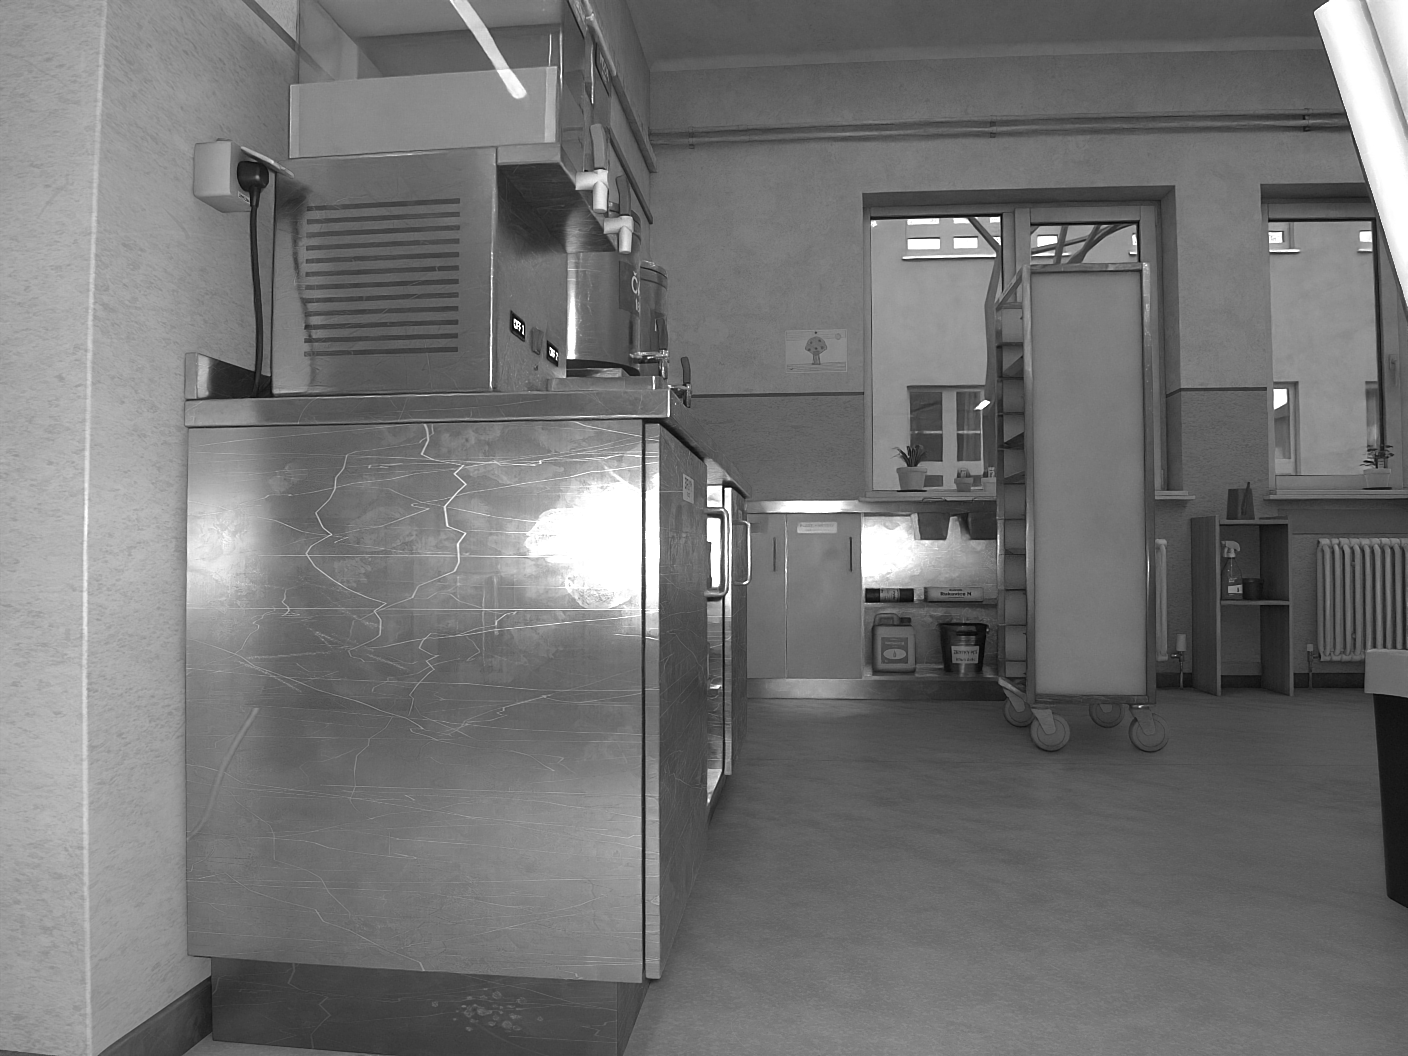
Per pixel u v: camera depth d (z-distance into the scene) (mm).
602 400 1199
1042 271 3218
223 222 1346
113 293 1127
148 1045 1160
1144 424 3182
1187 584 4730
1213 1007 1357
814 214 4964
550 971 1193
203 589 1252
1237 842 2152
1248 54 4756
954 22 4654
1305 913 1709
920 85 4923
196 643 1251
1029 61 4869
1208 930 1644
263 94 1442
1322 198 4893
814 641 4365
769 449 4959
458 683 1213
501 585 1211
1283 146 4729
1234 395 4727
